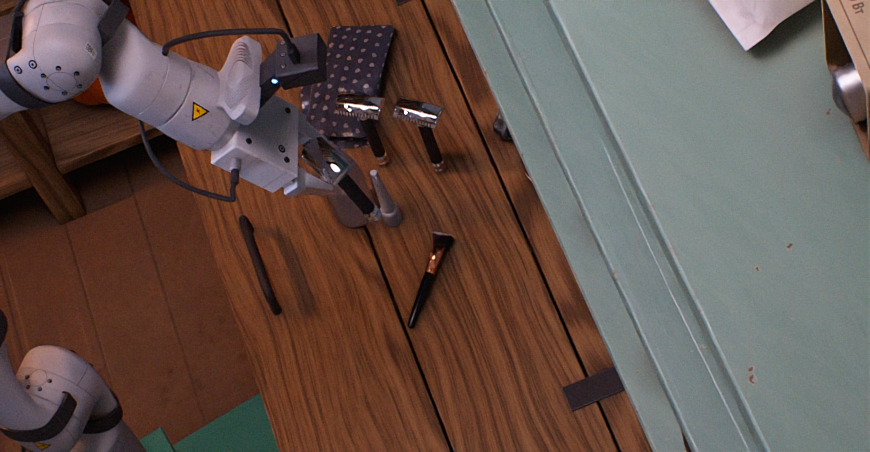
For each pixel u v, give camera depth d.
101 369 3.117
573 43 0.983
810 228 0.909
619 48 0.976
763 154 0.932
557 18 0.993
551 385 2.354
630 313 1.251
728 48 0.965
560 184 1.656
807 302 0.891
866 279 0.891
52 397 2.273
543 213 2.470
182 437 3.032
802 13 0.967
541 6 1.373
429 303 2.438
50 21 1.856
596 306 1.595
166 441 2.591
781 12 0.953
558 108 1.330
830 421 0.862
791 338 0.884
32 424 2.250
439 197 2.509
